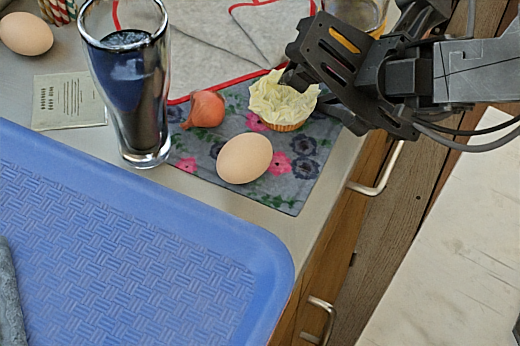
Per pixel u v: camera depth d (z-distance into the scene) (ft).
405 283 2.424
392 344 2.296
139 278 1.904
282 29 2.464
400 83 1.816
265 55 2.403
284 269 1.861
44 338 1.798
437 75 1.667
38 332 1.806
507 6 7.141
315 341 3.252
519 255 2.505
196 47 2.471
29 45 2.345
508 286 2.433
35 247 1.945
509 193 2.655
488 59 1.587
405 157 5.949
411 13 1.929
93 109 2.302
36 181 2.068
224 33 2.456
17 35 2.327
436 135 1.782
